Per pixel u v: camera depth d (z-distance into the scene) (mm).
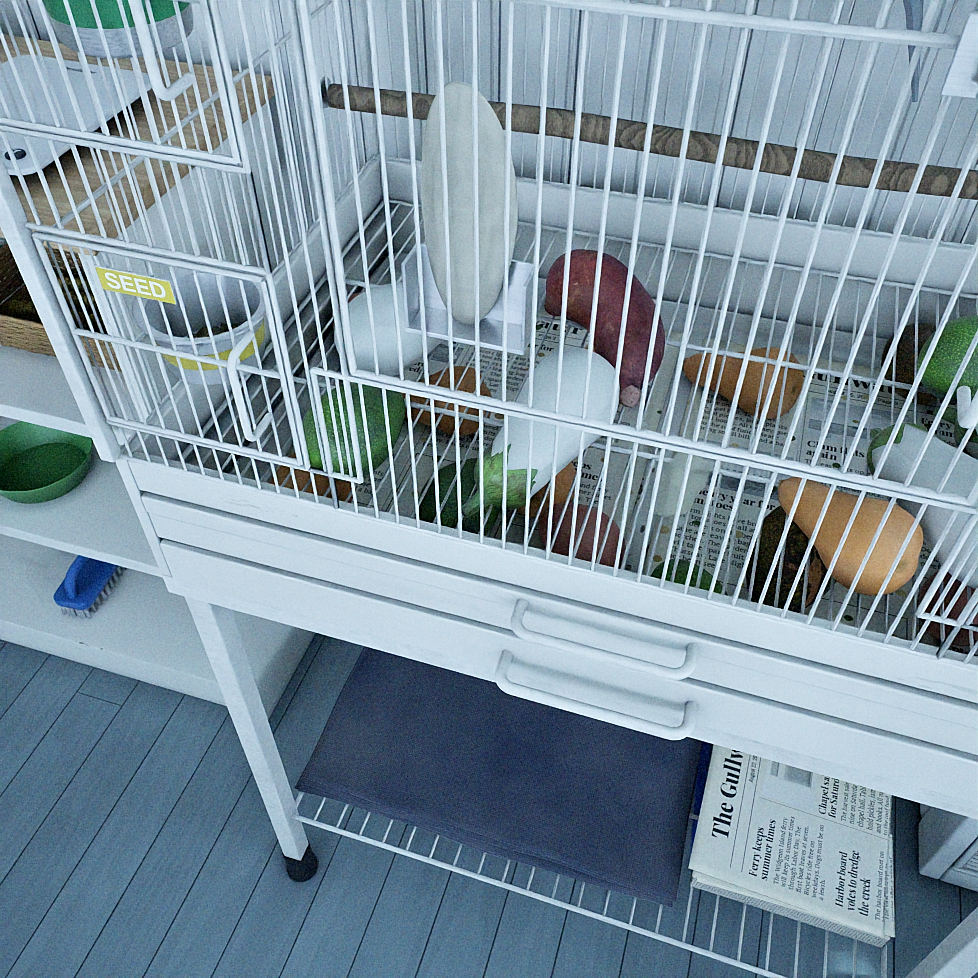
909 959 1200
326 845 1299
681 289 916
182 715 1439
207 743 1407
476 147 425
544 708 1245
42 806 1340
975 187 757
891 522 613
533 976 1184
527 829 1129
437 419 864
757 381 874
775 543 713
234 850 1295
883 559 610
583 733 1220
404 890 1257
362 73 940
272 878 1268
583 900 1248
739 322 999
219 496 682
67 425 1021
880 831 1105
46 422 1030
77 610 1433
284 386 577
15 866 1282
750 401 885
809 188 957
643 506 837
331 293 513
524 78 903
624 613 633
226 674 904
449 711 1242
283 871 1274
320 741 1210
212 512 698
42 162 839
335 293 513
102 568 1461
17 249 556
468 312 509
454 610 691
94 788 1358
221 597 786
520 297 506
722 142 389
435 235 477
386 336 771
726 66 901
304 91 433
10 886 1264
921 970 912
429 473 864
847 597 555
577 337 1008
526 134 1011
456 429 558
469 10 939
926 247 890
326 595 724
